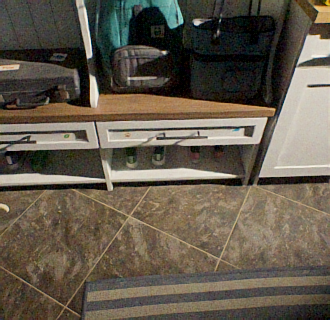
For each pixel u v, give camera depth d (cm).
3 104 109.4
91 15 105.8
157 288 112.3
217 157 142.3
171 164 143.1
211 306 108.2
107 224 130.6
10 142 111.9
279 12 98.1
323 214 134.8
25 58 111.8
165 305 108.4
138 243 124.7
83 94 115.2
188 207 136.7
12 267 117.8
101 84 119.7
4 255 121.1
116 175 138.4
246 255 121.6
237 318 105.8
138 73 106.8
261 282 114.1
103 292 111.2
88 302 109.0
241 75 105.5
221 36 97.0
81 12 94.7
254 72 106.0
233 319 105.6
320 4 86.9
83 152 147.9
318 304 109.2
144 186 144.4
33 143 112.5
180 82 121.1
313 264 119.4
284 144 124.3
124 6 94.4
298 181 147.2
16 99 107.6
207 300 109.6
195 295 110.7
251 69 104.8
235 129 117.3
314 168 134.8
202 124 113.7
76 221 131.5
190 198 140.0
